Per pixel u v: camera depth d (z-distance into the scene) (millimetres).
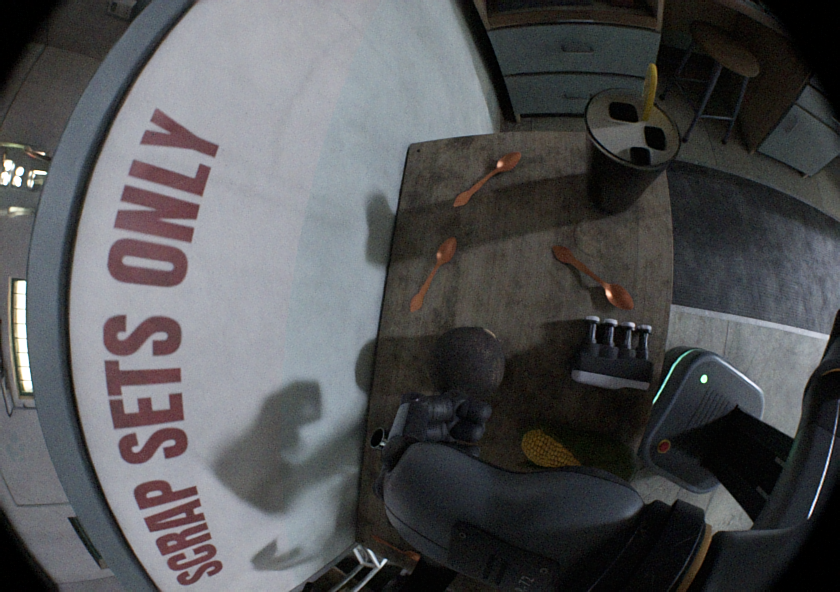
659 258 218
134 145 100
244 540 195
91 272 92
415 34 351
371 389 402
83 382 86
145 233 125
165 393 146
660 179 213
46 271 55
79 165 61
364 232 341
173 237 145
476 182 334
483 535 63
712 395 426
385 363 383
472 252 332
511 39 554
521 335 295
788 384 300
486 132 789
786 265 349
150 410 133
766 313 427
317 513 308
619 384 208
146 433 127
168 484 135
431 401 150
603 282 246
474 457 89
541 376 279
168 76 99
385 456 101
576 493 56
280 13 149
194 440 166
